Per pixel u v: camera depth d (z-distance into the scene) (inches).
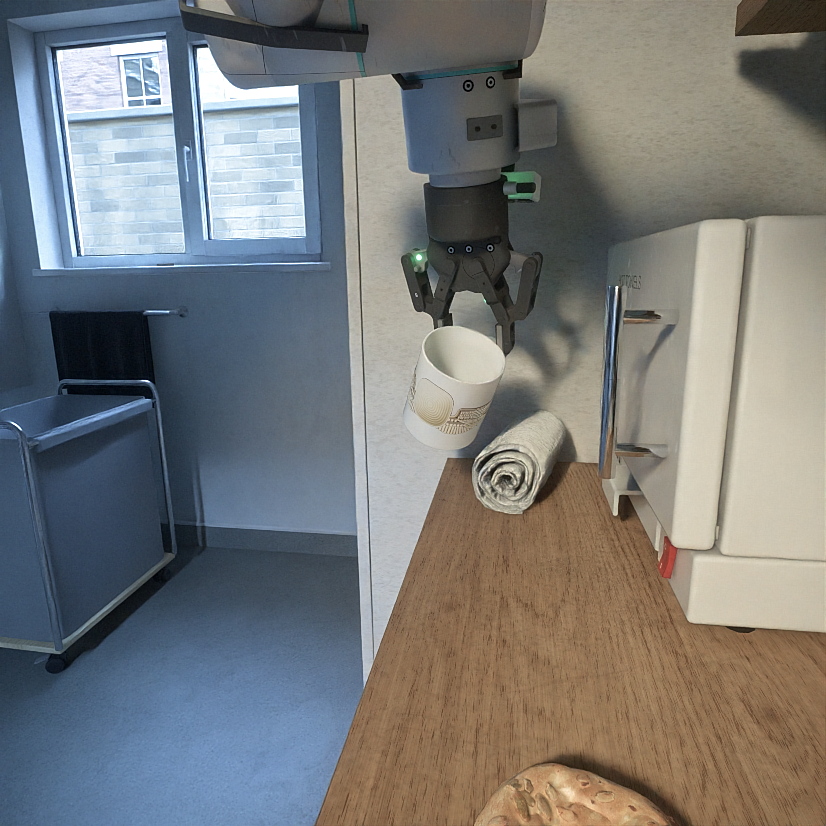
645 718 12.58
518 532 21.73
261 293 87.73
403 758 11.66
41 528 62.02
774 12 20.85
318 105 80.39
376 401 31.85
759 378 13.45
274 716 60.60
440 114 17.84
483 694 13.41
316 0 12.96
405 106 18.73
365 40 13.73
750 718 12.50
